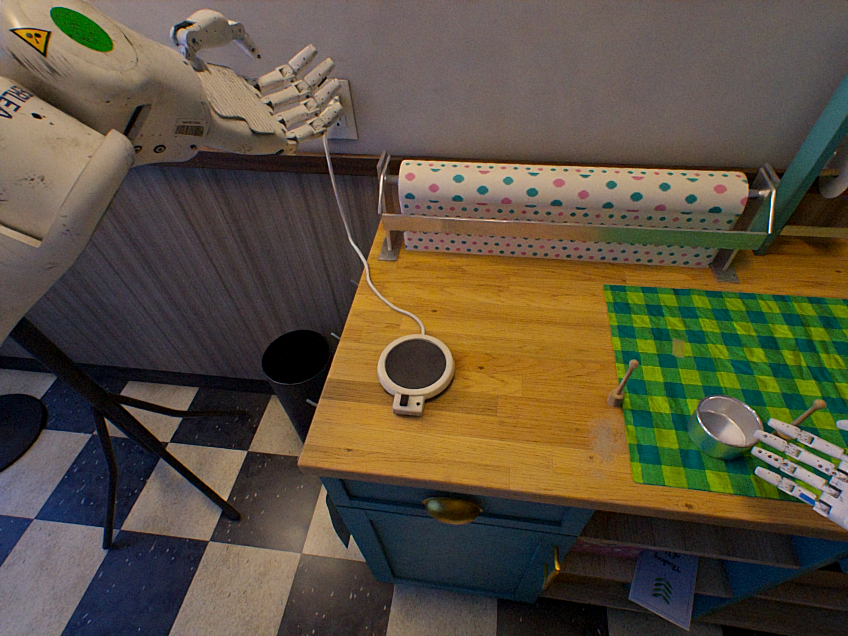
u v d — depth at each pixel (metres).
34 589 1.399
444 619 1.308
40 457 1.678
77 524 1.518
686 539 0.851
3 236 0.225
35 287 0.248
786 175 0.853
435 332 0.831
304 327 1.455
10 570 1.436
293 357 1.477
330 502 0.941
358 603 1.340
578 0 0.723
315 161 0.982
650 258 0.891
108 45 0.272
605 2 0.721
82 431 1.741
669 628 1.279
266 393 1.816
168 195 1.123
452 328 0.836
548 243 0.895
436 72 0.829
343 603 1.342
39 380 1.903
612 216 0.827
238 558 1.431
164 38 0.850
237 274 1.307
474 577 1.145
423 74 0.835
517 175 0.822
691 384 0.740
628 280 0.901
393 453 0.681
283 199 1.085
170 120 0.319
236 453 1.659
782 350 0.778
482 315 0.854
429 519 0.830
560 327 0.829
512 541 0.886
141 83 0.279
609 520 0.876
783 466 0.551
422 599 1.341
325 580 1.382
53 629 1.330
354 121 0.915
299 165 0.995
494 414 0.718
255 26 0.813
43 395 1.854
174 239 1.235
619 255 0.895
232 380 1.773
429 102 0.871
